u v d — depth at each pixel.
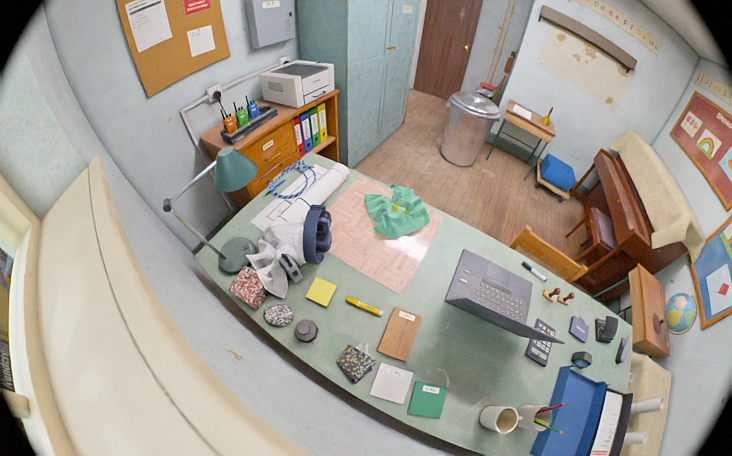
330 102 1.509
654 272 0.896
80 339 0.089
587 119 1.661
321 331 0.645
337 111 1.639
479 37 2.496
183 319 0.252
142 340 0.108
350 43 1.174
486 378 0.565
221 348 0.285
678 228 0.580
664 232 0.695
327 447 0.193
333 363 0.592
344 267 0.772
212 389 0.104
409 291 0.732
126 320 0.114
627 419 0.317
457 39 2.537
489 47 2.535
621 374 0.479
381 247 0.821
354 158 2.080
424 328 0.662
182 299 0.327
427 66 3.124
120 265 0.139
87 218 0.166
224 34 0.826
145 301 0.127
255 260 0.697
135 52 0.484
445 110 3.158
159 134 0.857
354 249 0.811
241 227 0.843
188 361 0.111
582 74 1.374
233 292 0.627
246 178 0.517
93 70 0.351
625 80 1.041
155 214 1.033
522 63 1.742
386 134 2.436
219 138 1.057
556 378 0.535
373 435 0.353
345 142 1.848
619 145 1.459
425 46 2.863
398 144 2.487
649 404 0.309
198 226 1.403
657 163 0.862
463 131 1.978
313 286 0.716
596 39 0.960
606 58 1.055
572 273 0.745
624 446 0.306
